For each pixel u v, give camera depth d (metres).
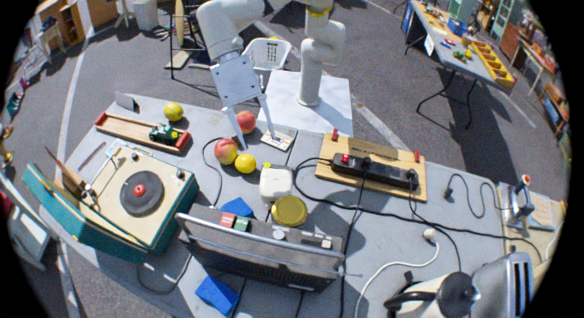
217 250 0.499
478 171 1.844
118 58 2.795
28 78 2.768
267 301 0.600
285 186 0.679
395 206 0.795
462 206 0.791
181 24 2.539
